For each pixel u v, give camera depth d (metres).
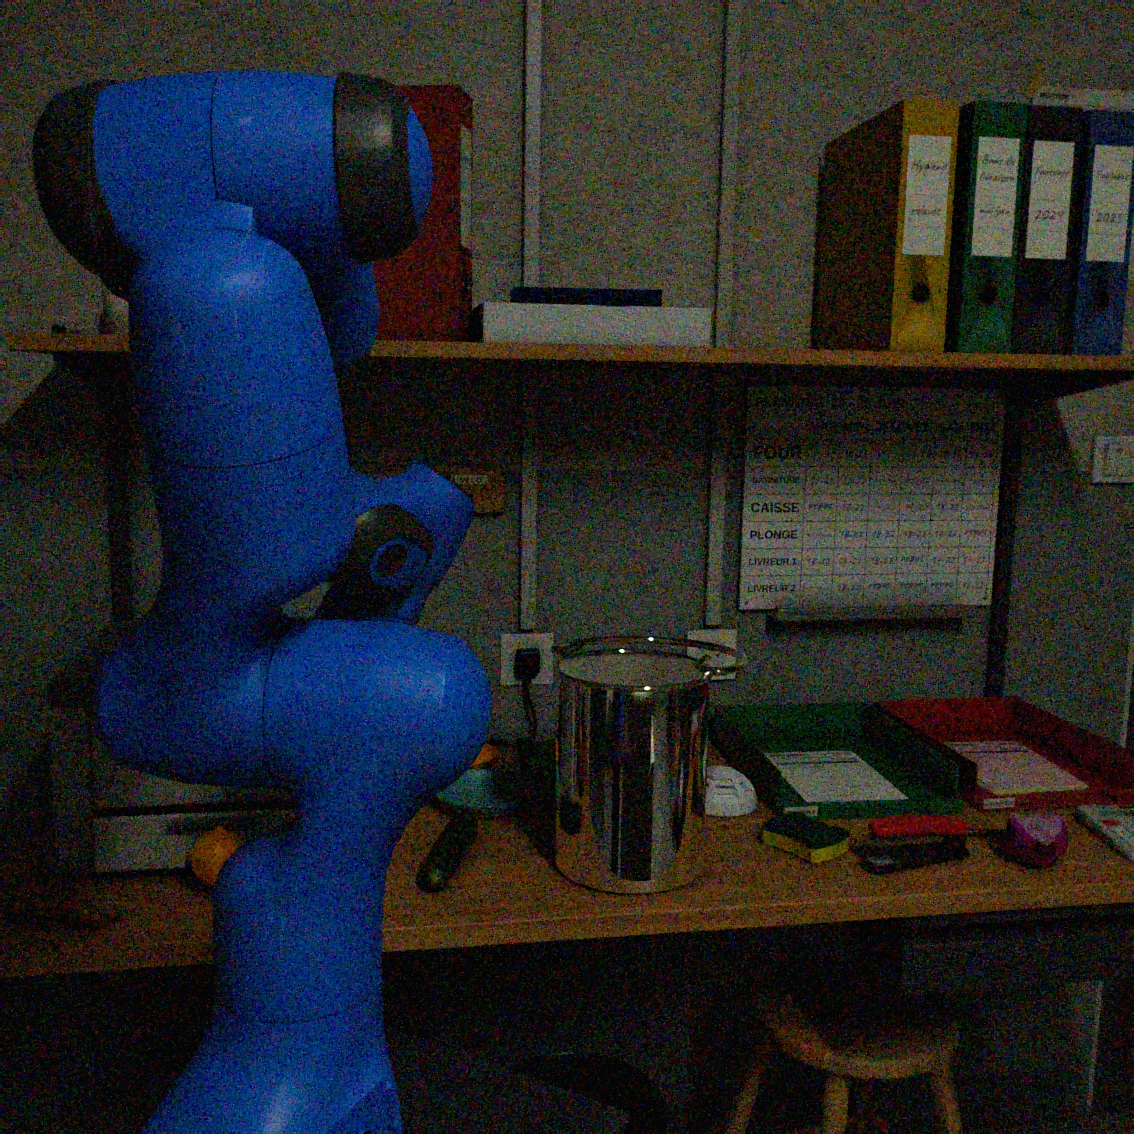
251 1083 0.711
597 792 1.277
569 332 1.462
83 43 1.566
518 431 1.747
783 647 1.875
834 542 1.848
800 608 1.857
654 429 1.782
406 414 1.716
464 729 0.697
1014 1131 2.071
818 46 1.732
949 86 1.775
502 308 1.442
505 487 1.758
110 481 1.643
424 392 1.715
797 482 1.821
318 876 0.703
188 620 0.654
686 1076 1.968
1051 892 1.329
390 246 0.647
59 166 0.604
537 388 1.729
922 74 1.765
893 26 1.747
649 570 1.816
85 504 1.659
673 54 1.699
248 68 1.605
